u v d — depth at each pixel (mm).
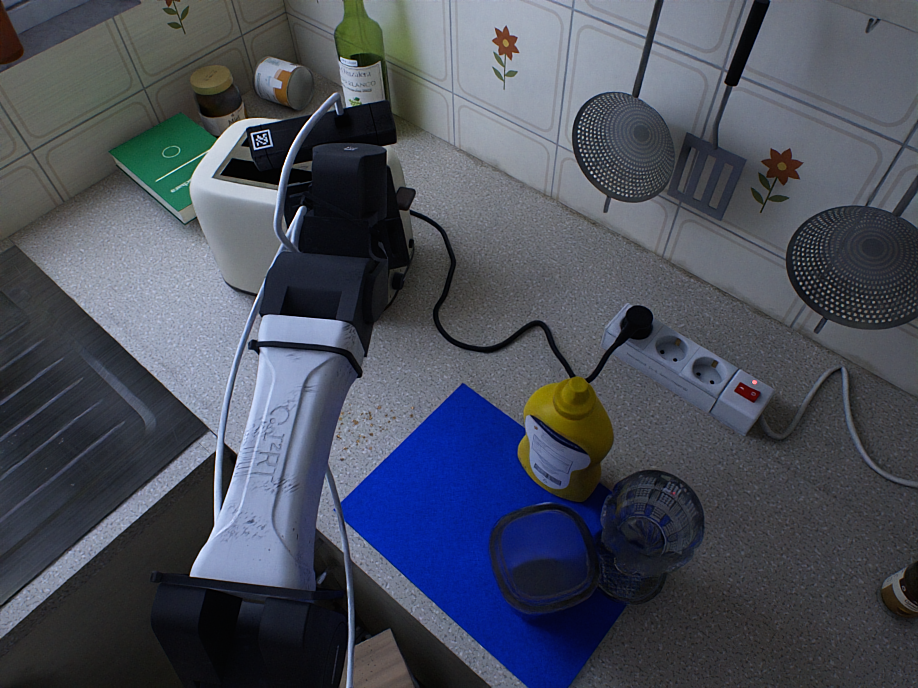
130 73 1020
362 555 716
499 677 645
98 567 733
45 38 924
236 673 407
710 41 705
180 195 968
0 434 810
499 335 884
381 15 1021
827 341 860
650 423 805
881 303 713
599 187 848
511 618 673
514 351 869
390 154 812
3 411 829
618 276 941
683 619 674
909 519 730
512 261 960
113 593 790
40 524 742
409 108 1128
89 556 717
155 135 1051
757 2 590
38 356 878
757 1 589
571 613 675
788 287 847
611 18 765
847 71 632
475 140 1069
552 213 1016
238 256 846
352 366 462
